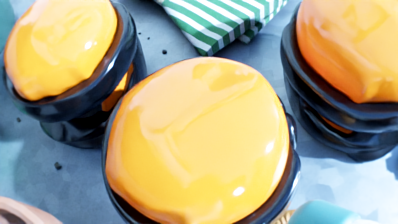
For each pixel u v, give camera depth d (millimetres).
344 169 228
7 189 270
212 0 282
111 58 223
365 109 175
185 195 148
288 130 182
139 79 265
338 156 234
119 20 242
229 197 148
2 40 350
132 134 163
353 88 172
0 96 325
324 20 180
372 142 212
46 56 202
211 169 148
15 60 206
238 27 267
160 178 151
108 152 169
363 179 222
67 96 213
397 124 173
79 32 209
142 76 269
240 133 154
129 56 238
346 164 230
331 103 182
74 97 213
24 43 207
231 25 265
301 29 193
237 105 158
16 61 206
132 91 184
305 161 237
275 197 165
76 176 264
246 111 158
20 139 293
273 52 286
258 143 153
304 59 205
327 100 183
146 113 166
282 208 162
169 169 151
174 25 320
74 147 277
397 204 208
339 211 92
